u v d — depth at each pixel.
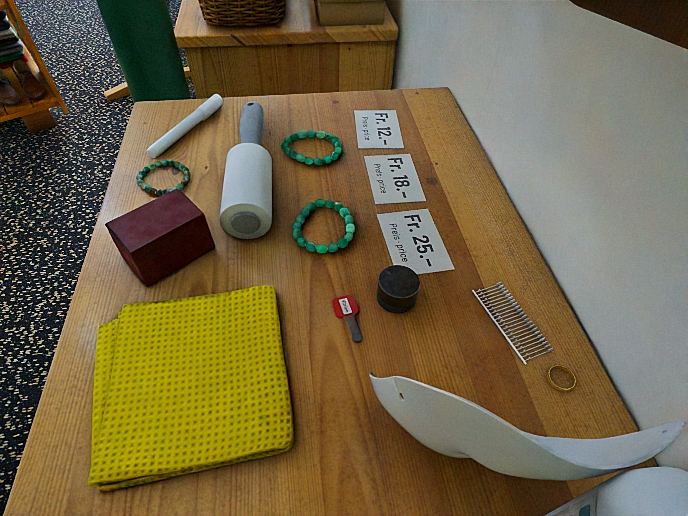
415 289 0.401
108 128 2.137
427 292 0.432
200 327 0.388
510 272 0.451
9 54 2.209
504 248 0.472
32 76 2.061
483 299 0.428
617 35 0.345
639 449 0.242
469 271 0.450
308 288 0.432
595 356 0.391
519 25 0.483
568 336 0.403
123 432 0.328
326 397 0.361
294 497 0.313
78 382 0.364
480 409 0.218
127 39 0.703
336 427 0.346
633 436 0.260
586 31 0.379
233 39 0.889
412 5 0.854
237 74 0.956
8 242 1.652
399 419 0.284
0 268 1.572
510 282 0.442
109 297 0.420
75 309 0.410
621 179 0.354
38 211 1.761
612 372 0.384
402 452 0.335
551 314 0.419
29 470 0.321
